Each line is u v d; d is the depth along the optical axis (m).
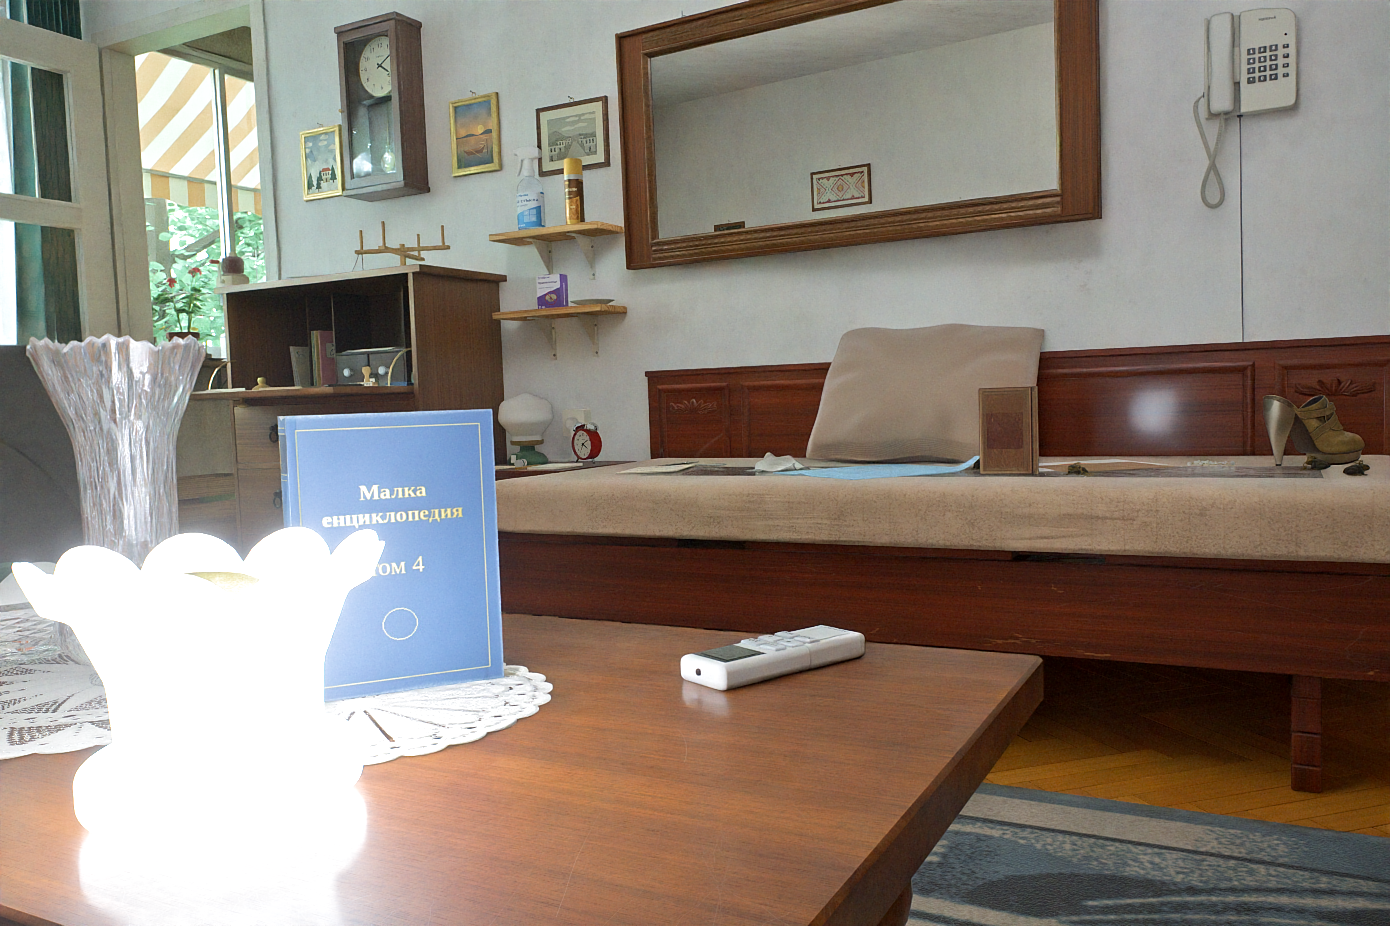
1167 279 2.597
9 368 2.666
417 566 0.800
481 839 0.530
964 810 1.760
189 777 0.529
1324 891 1.442
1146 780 1.882
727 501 2.228
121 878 0.500
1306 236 2.454
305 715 0.573
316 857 0.516
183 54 5.122
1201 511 1.809
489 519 0.820
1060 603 1.951
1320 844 1.586
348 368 3.580
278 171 3.973
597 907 0.455
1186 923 1.370
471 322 3.392
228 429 5.309
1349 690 2.371
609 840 0.523
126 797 0.521
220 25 4.174
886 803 0.558
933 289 2.865
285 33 3.904
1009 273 2.769
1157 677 2.528
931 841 0.576
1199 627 1.845
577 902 0.460
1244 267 2.518
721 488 2.245
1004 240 2.769
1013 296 2.769
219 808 0.522
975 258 2.807
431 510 0.802
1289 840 1.603
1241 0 2.480
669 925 0.437
